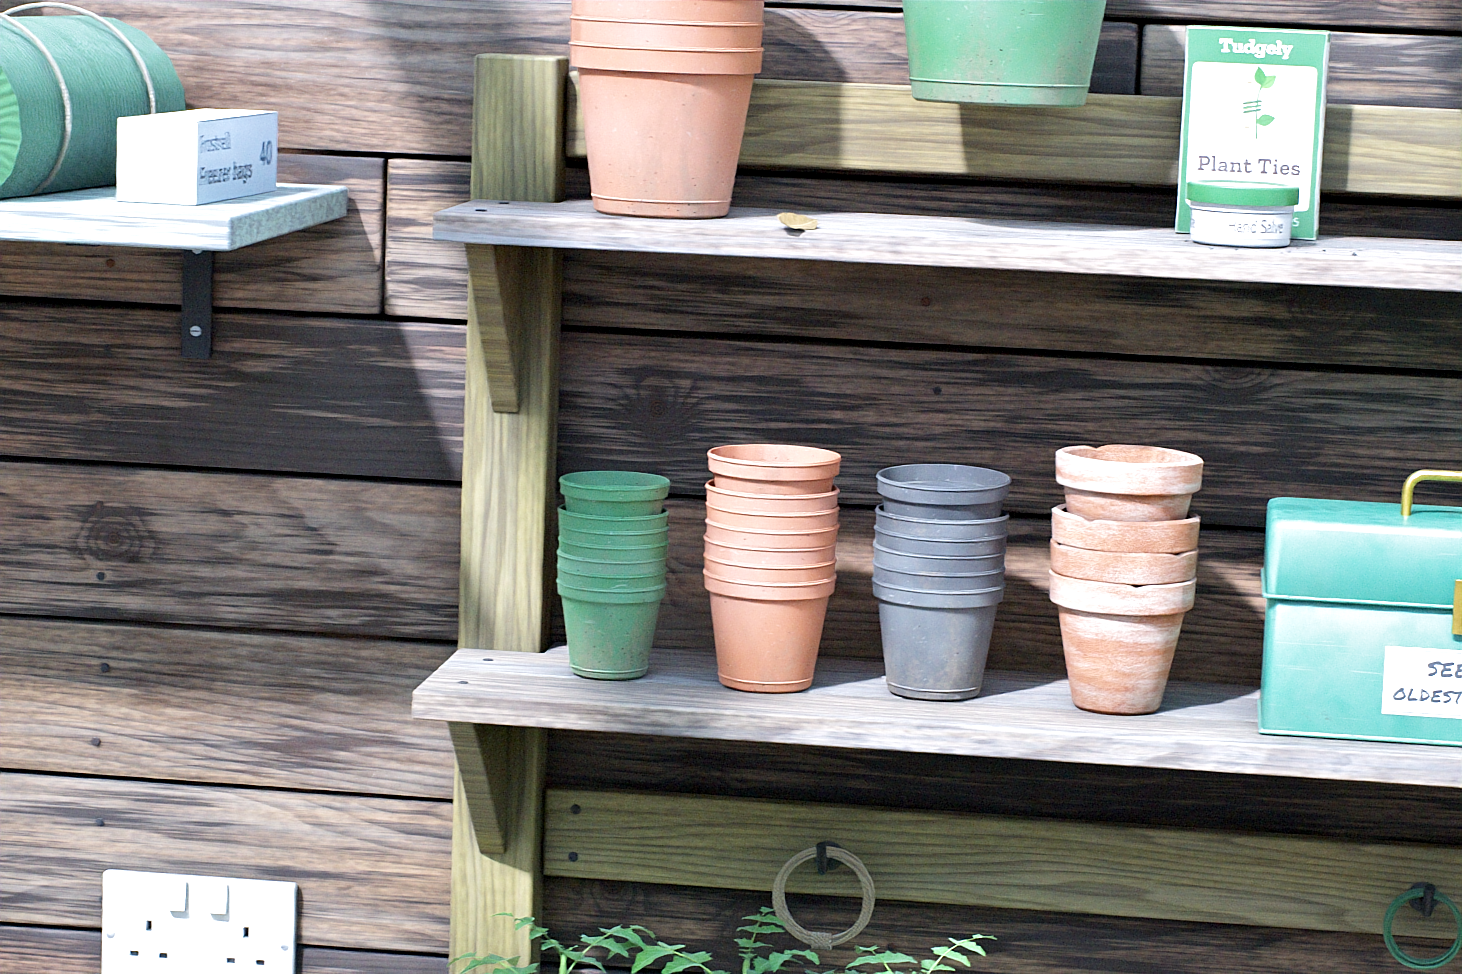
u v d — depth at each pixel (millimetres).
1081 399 2641
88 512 2748
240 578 2740
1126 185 2617
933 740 2461
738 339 2675
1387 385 2612
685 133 2475
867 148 2599
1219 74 2519
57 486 2748
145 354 2725
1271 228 2436
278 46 2681
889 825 2665
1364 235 2599
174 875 2771
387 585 2726
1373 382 2613
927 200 2635
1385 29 2636
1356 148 2555
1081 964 2699
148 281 2718
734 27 2470
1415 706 2450
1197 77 2523
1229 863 2637
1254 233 2433
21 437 2746
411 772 2745
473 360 2632
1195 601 2651
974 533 2505
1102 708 2508
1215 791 2669
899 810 2668
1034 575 2663
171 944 2776
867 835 2668
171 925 2773
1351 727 2458
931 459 2661
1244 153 2523
